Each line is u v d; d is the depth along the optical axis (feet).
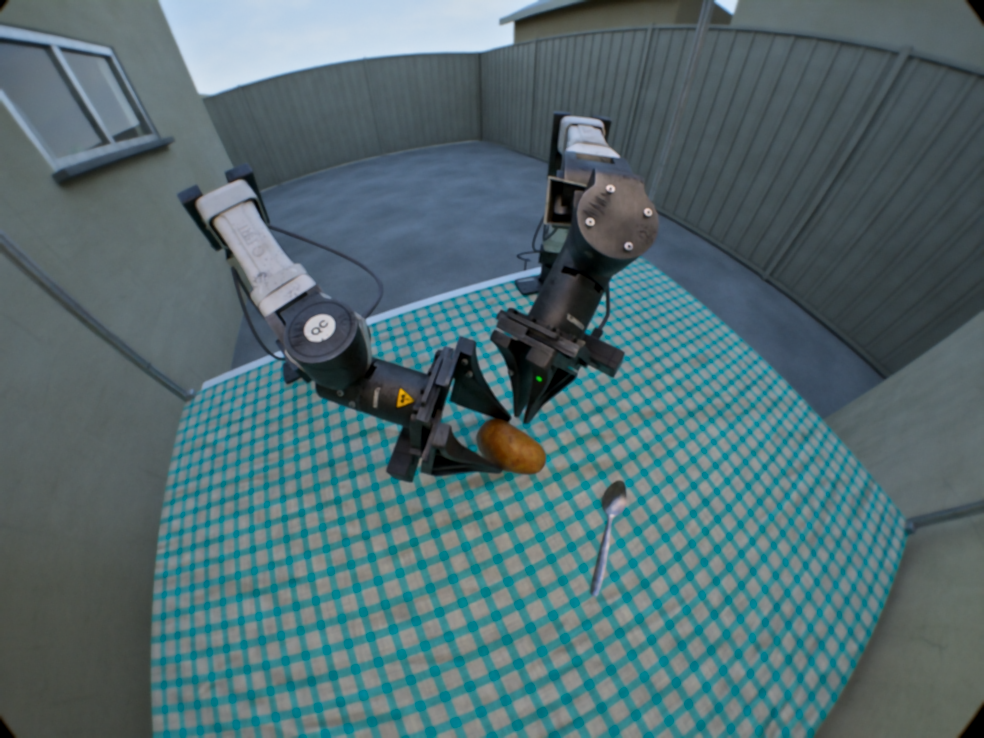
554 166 1.345
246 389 1.828
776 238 6.542
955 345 1.571
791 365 5.060
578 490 1.396
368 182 13.630
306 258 8.253
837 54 2.906
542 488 1.413
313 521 1.279
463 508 1.356
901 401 2.040
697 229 9.050
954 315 2.784
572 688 0.813
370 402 0.780
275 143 14.196
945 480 0.916
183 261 4.318
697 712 0.668
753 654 0.768
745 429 1.541
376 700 0.778
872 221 3.945
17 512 0.887
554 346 0.693
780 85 4.388
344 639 0.933
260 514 1.272
